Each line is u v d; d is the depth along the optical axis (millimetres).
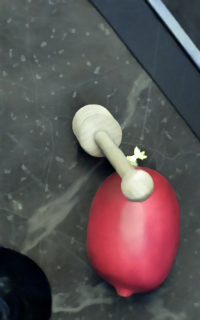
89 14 390
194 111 410
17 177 406
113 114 405
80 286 428
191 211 427
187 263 435
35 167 406
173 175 420
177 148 416
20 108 397
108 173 414
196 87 406
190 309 443
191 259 435
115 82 401
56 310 430
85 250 423
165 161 417
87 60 396
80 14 389
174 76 403
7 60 389
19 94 395
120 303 435
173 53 400
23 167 405
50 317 431
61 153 407
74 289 428
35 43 389
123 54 398
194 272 437
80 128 378
